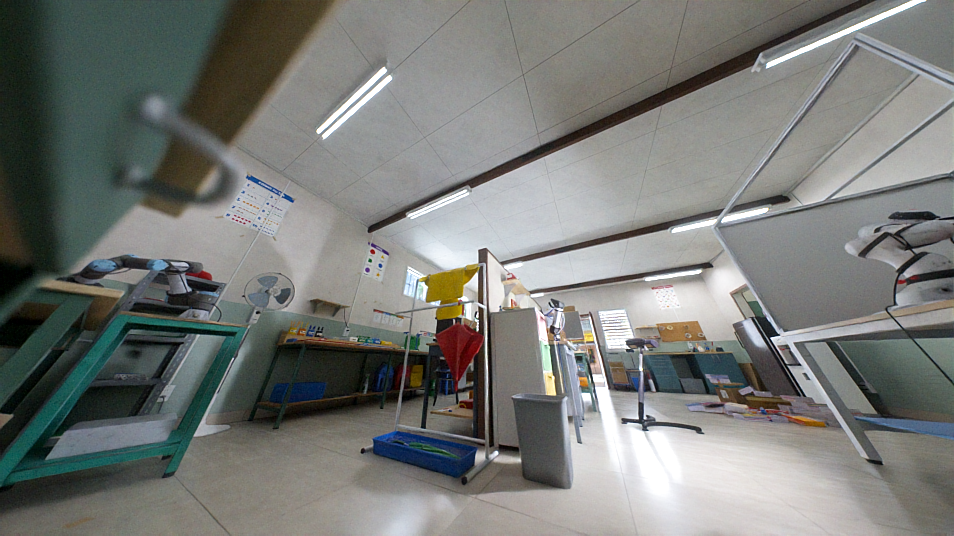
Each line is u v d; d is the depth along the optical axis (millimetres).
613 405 3075
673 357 5310
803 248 1730
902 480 1045
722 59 1789
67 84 64
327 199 3318
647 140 2430
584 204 3389
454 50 1747
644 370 5322
